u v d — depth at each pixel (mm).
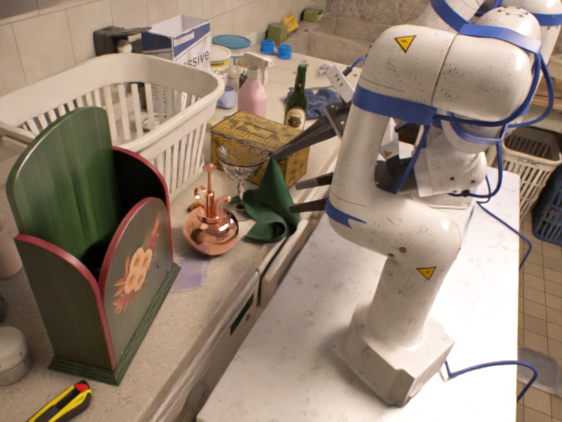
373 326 655
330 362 699
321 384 667
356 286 834
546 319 2034
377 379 652
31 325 709
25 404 608
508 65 444
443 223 541
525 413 1652
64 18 1048
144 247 664
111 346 615
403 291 584
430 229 538
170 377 667
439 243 536
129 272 628
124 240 592
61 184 566
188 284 806
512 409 662
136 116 1124
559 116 2117
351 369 689
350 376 682
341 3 2762
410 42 475
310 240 925
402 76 484
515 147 2793
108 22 1179
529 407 1673
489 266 913
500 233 1005
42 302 572
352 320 678
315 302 794
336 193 566
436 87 475
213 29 1665
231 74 1587
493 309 819
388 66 486
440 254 539
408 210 554
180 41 1211
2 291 756
